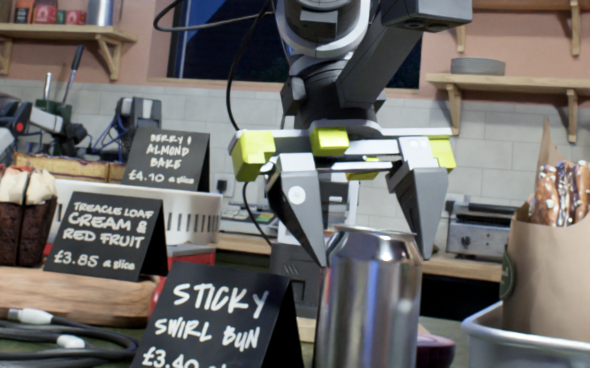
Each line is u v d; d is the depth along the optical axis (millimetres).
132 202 909
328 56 649
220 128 3635
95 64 3908
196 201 1134
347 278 574
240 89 3648
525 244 541
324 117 639
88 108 3867
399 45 606
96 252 882
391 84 8278
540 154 659
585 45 3215
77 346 675
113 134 3801
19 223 894
